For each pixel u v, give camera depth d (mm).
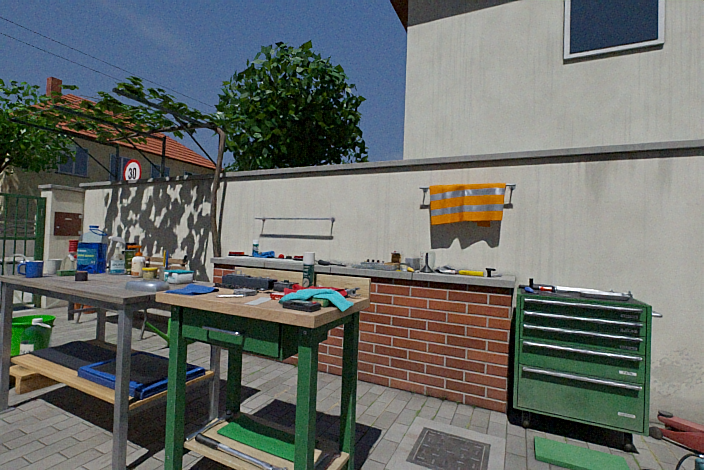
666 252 2149
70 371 1859
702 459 1562
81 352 2143
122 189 4616
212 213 3682
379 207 3000
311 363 1133
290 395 2354
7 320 1991
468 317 2319
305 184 3342
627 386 1753
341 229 3155
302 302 1170
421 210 2838
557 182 2422
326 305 1208
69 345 2253
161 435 1820
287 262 3002
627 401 1775
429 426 2016
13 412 1980
